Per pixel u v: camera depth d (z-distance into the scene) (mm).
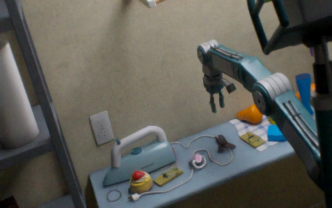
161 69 1980
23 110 1577
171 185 1816
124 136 2023
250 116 2013
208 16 1967
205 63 1771
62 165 1606
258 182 2267
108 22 1868
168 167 1923
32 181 1975
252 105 2028
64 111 1925
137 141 2045
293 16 975
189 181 1810
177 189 1786
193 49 1991
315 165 1342
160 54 1960
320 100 1011
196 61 2010
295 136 1400
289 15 996
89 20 1847
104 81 1932
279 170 2279
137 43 1922
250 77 1525
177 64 1992
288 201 2345
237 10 1992
